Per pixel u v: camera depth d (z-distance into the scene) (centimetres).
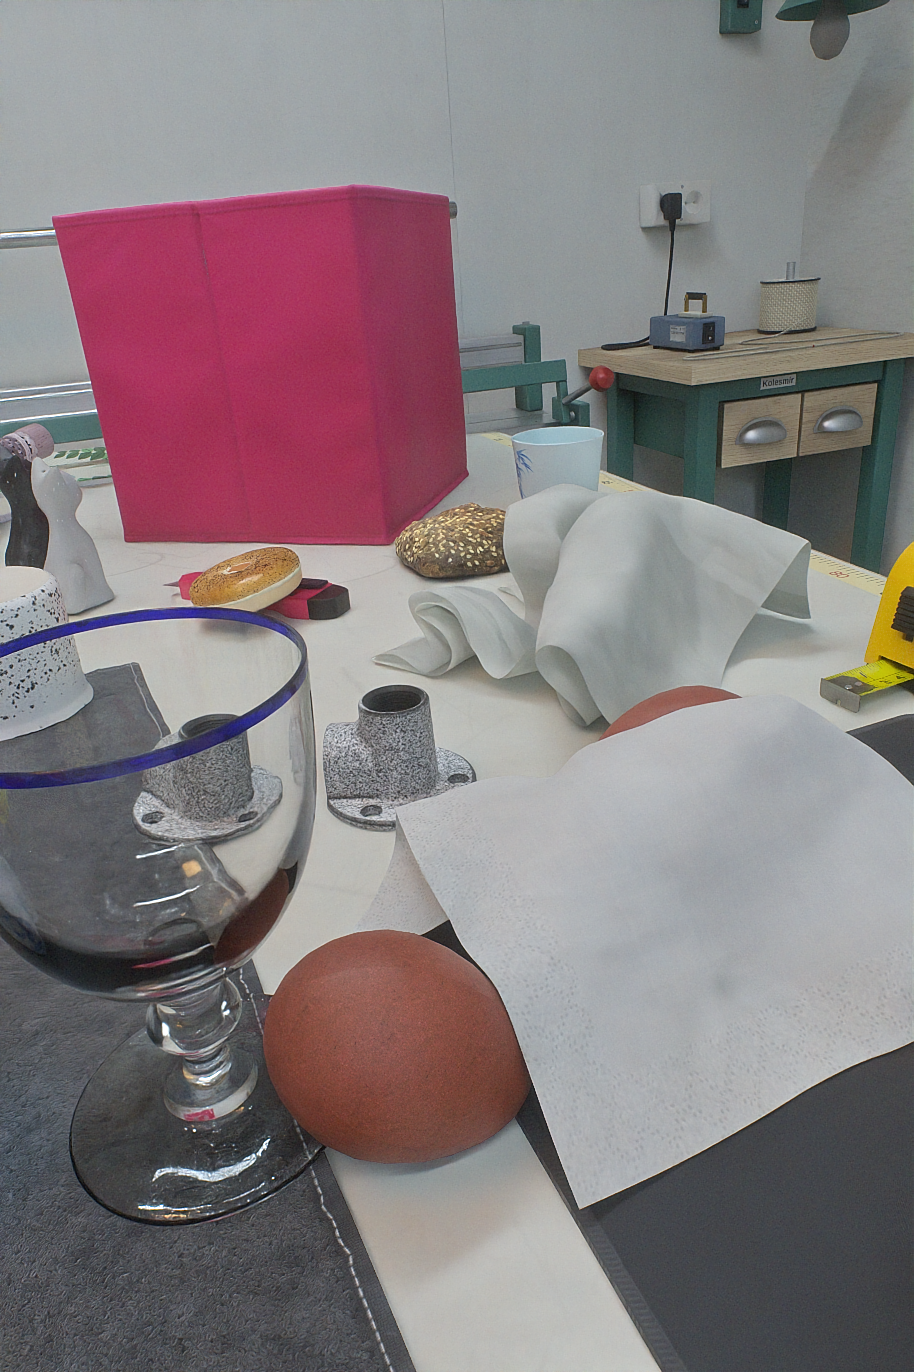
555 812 30.6
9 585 51.1
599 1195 24.0
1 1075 29.5
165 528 87.3
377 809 42.4
